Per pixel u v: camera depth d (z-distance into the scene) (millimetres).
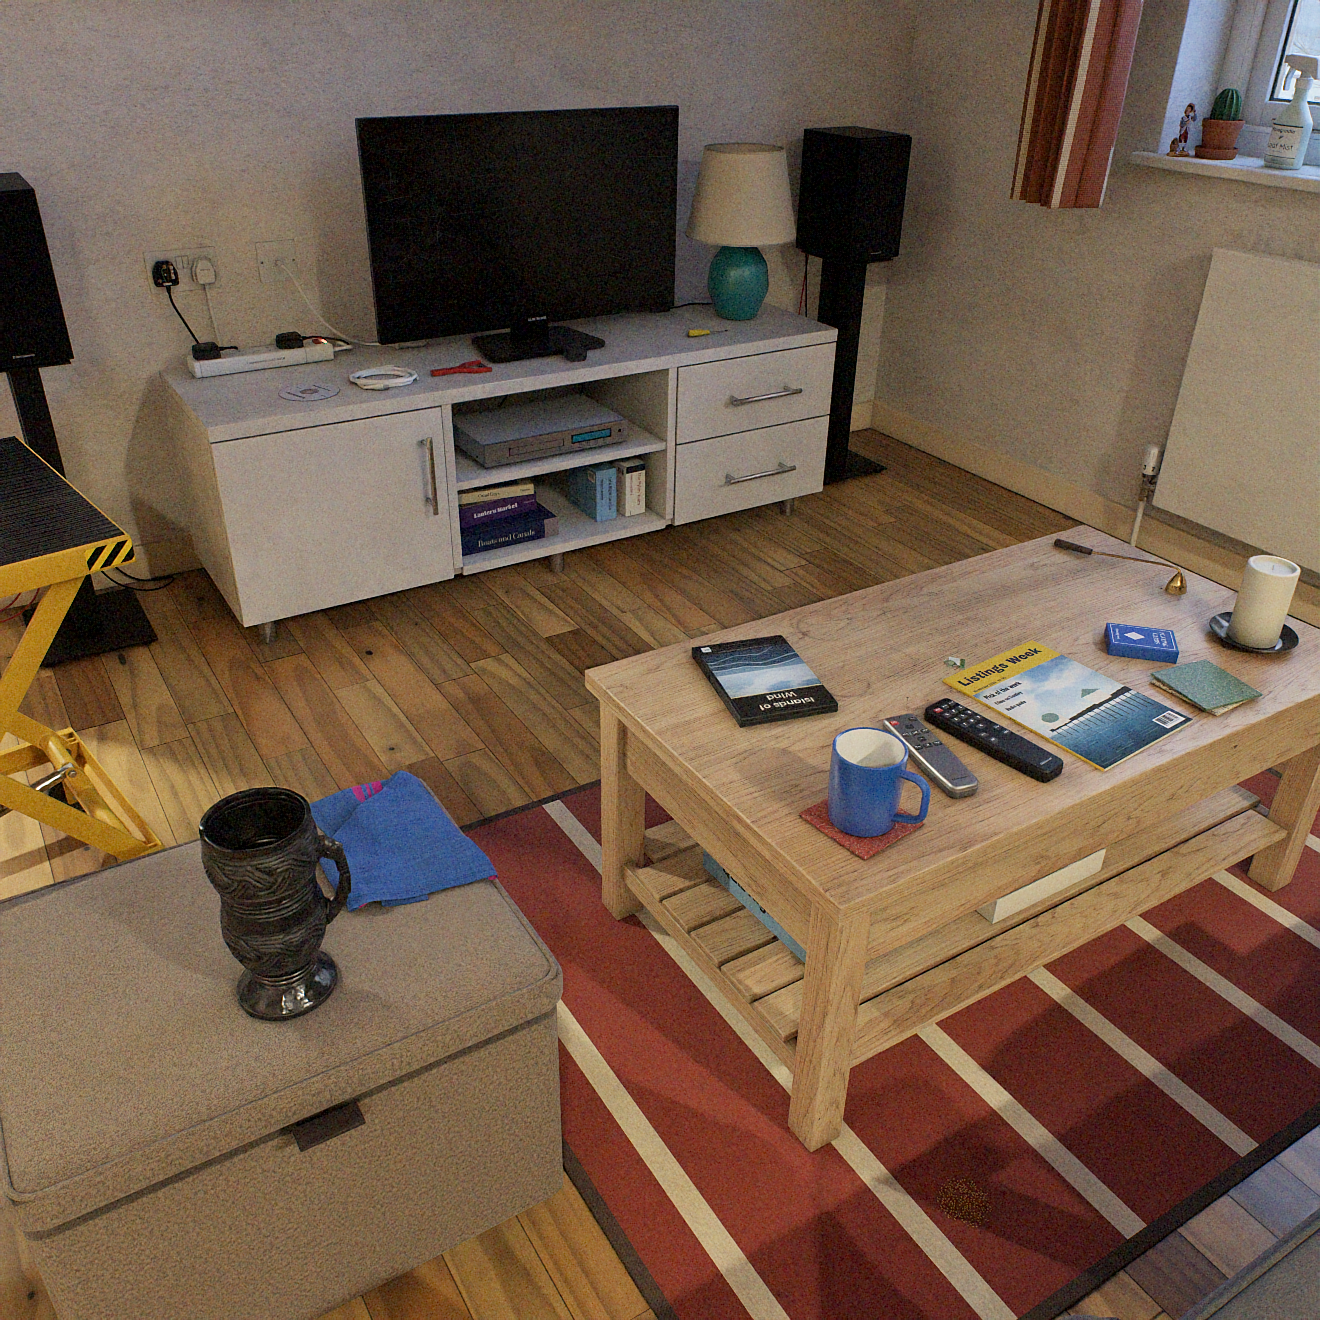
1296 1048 1585
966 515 3154
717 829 1444
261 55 2399
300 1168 1097
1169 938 1764
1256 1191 1402
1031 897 1636
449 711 2277
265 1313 1161
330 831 1329
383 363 2551
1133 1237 1343
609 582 2770
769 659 1609
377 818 1326
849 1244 1329
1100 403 2991
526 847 1920
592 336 2721
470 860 1279
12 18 2161
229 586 2410
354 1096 1105
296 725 2226
